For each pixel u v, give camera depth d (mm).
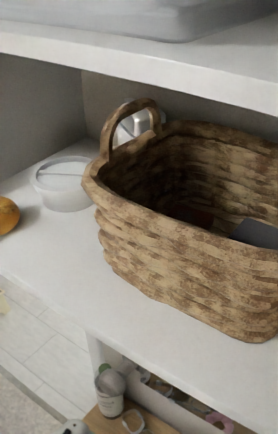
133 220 413
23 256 540
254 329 427
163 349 429
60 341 2548
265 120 605
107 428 1203
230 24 335
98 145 807
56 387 2277
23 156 716
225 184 596
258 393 387
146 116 611
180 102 674
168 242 418
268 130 609
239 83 222
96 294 490
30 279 506
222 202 612
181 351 427
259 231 549
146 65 250
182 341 438
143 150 544
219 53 255
